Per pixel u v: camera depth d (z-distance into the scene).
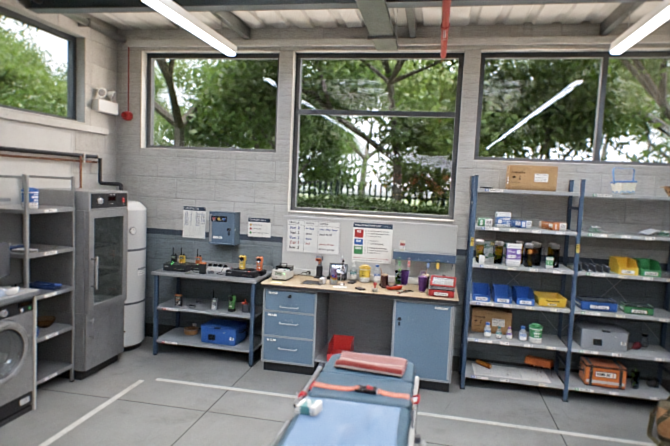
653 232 4.311
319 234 5.172
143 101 5.535
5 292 3.540
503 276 4.893
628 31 3.863
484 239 4.906
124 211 4.758
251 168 5.312
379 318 5.125
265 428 3.719
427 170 12.710
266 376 4.692
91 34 5.106
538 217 4.794
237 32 4.981
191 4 4.070
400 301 4.509
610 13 4.318
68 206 4.312
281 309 4.726
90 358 4.448
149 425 3.690
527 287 4.696
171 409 3.954
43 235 4.379
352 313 5.176
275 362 4.774
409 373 2.785
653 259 4.629
